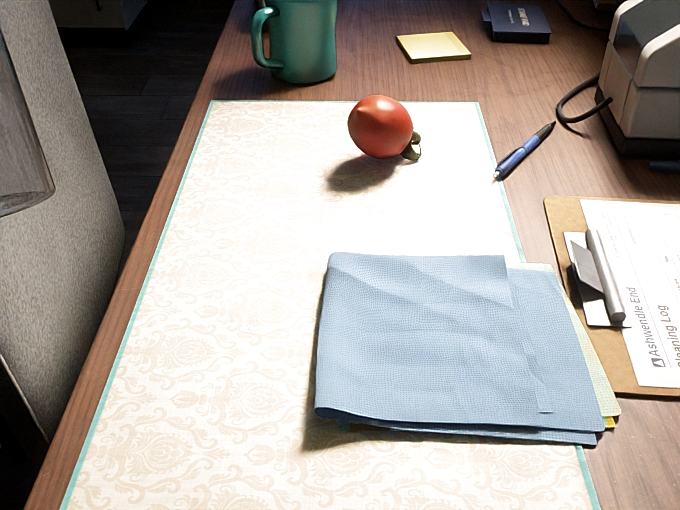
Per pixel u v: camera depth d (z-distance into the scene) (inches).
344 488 15.64
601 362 18.49
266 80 32.67
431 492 15.55
